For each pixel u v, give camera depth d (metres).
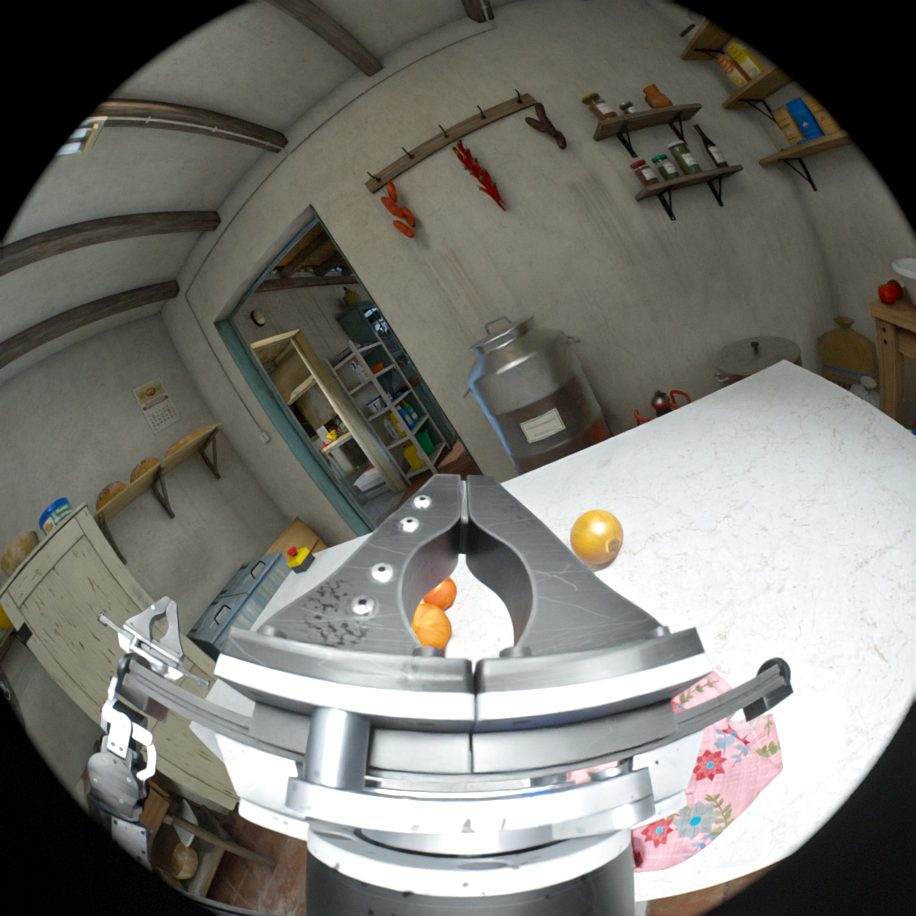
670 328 1.057
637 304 1.050
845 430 0.245
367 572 0.069
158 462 1.176
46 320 0.482
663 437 0.561
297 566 0.972
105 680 0.429
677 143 0.561
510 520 0.087
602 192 0.855
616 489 0.527
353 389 3.153
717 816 0.074
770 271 0.766
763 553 0.256
